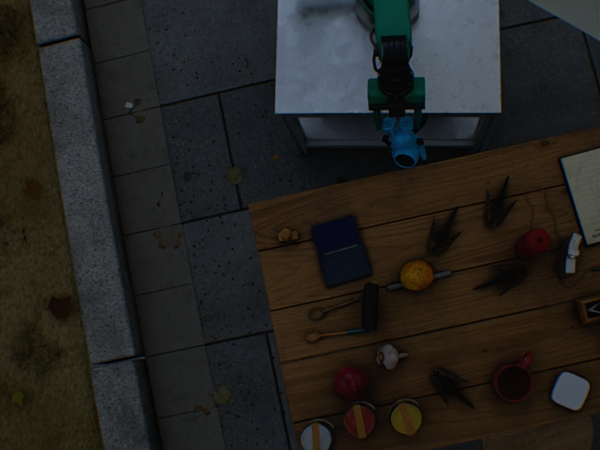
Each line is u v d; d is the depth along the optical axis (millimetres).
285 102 2425
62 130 2941
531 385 1981
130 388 2804
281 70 2438
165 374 2917
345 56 2425
